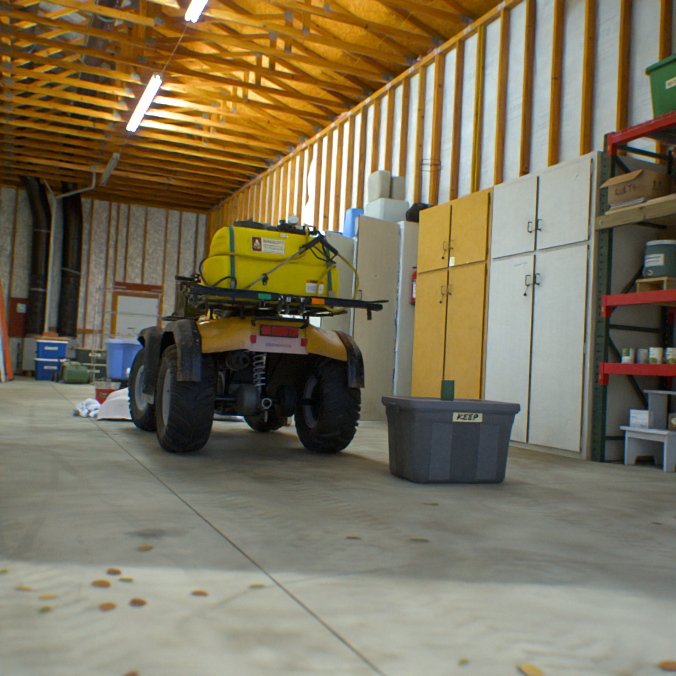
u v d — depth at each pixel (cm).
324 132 1153.9
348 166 1064.0
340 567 195.5
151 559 193.9
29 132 1279.3
